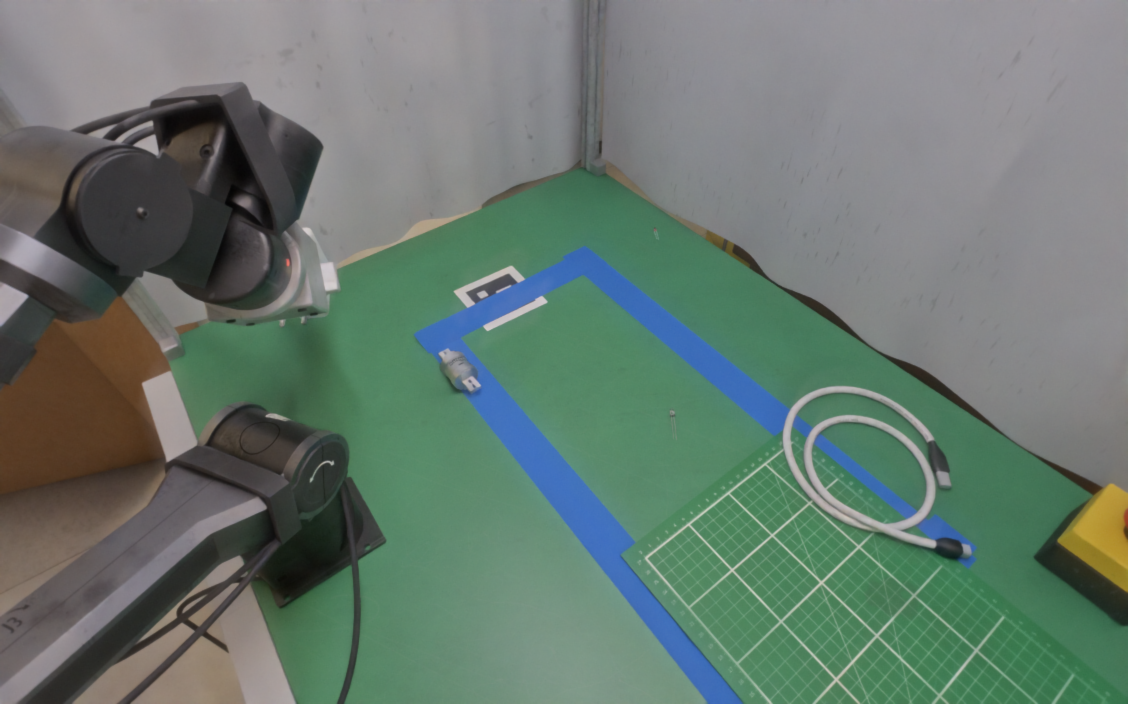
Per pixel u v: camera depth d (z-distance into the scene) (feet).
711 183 2.458
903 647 1.439
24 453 4.812
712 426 1.901
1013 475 1.760
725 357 2.101
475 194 2.709
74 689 0.945
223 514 1.155
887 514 1.674
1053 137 1.432
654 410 1.949
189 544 1.103
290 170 1.071
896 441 1.849
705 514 1.685
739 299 2.303
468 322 2.245
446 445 1.873
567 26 2.471
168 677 4.079
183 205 0.895
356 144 2.229
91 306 0.806
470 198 2.702
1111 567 1.424
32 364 4.237
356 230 2.484
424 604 1.541
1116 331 1.494
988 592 1.523
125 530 1.099
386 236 2.555
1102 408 1.603
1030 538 1.628
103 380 4.507
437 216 2.701
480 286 2.384
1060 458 1.764
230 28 1.786
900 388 1.991
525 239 2.591
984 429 1.873
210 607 4.394
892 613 1.493
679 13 2.176
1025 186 1.530
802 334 2.169
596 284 2.379
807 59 1.886
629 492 1.748
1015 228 1.604
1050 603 1.511
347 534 1.566
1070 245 1.519
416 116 2.346
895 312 1.980
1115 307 1.479
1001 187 1.563
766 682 1.394
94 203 0.774
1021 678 1.388
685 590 1.542
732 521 1.669
